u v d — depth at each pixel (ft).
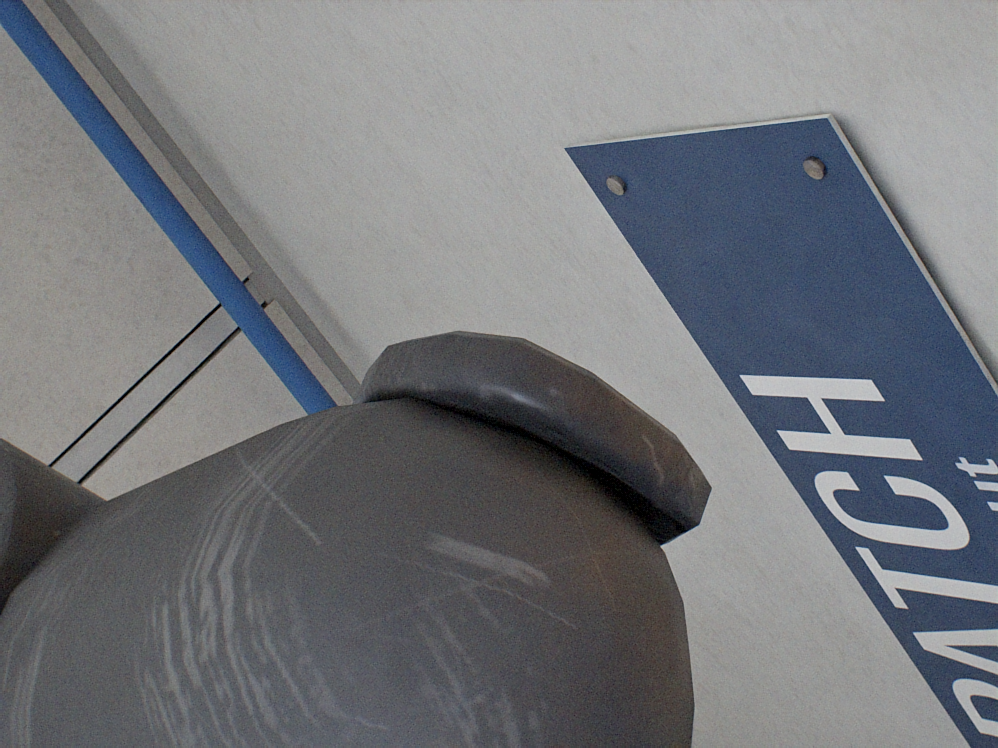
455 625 0.189
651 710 0.200
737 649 5.346
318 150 4.917
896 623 4.569
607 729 0.195
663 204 3.989
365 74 4.501
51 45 5.044
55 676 0.208
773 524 4.720
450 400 0.211
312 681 0.187
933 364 3.764
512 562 0.194
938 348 3.717
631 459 0.213
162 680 0.194
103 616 0.205
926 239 3.586
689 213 3.950
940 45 3.213
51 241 5.226
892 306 3.720
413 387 0.214
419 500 0.196
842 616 4.816
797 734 5.477
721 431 4.571
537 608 0.193
